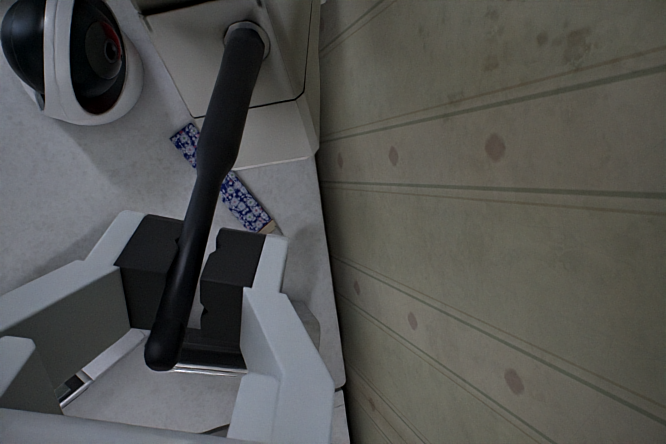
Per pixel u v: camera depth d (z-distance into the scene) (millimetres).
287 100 158
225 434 458
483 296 254
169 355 69
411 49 279
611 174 167
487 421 272
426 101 274
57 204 370
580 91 173
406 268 339
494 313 248
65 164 369
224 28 137
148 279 79
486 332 258
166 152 397
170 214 402
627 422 179
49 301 68
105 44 280
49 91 269
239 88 116
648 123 151
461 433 304
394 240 350
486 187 236
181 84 152
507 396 249
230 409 437
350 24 355
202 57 145
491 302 249
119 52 295
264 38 139
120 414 401
